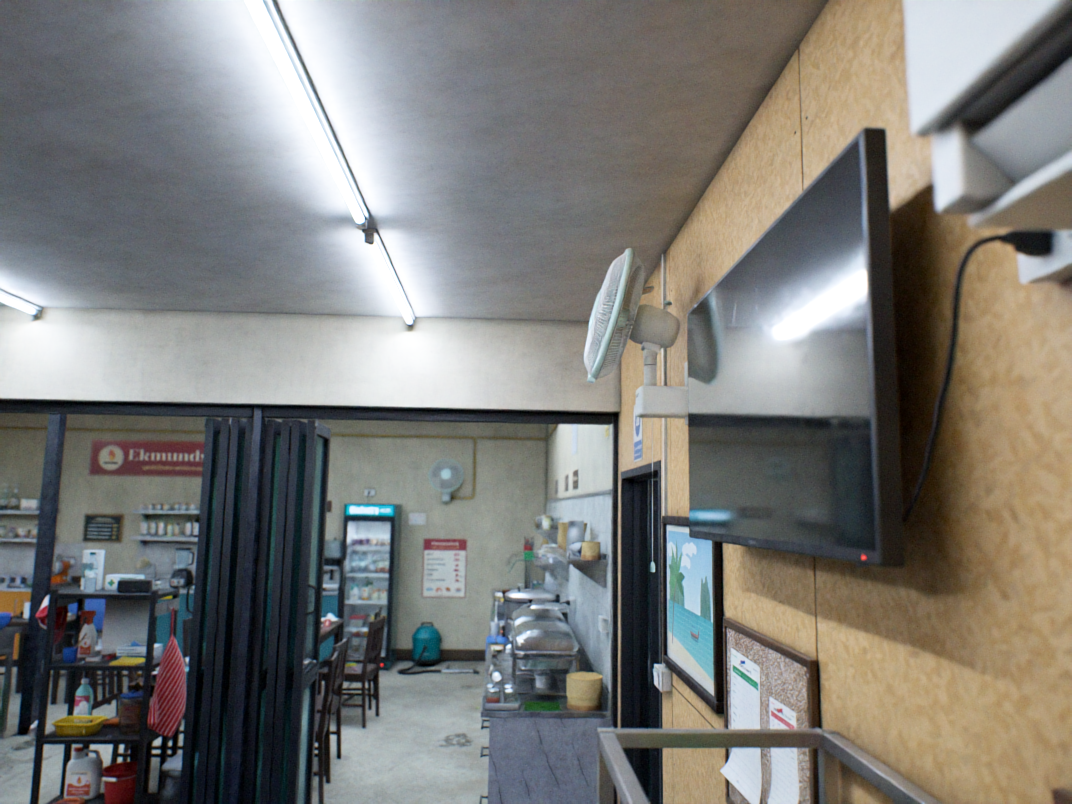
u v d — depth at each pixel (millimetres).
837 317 1069
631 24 1514
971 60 594
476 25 1525
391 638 9002
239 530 3823
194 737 3720
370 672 6831
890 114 1189
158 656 4703
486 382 3843
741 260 1512
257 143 2037
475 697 7738
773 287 1328
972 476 962
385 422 9913
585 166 2142
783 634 1589
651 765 3550
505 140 1998
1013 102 618
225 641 3764
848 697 1289
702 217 2322
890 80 1192
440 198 2380
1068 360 803
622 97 1782
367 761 5741
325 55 1634
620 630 3686
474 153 2074
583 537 4706
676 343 2636
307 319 3844
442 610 9642
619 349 2278
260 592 3789
